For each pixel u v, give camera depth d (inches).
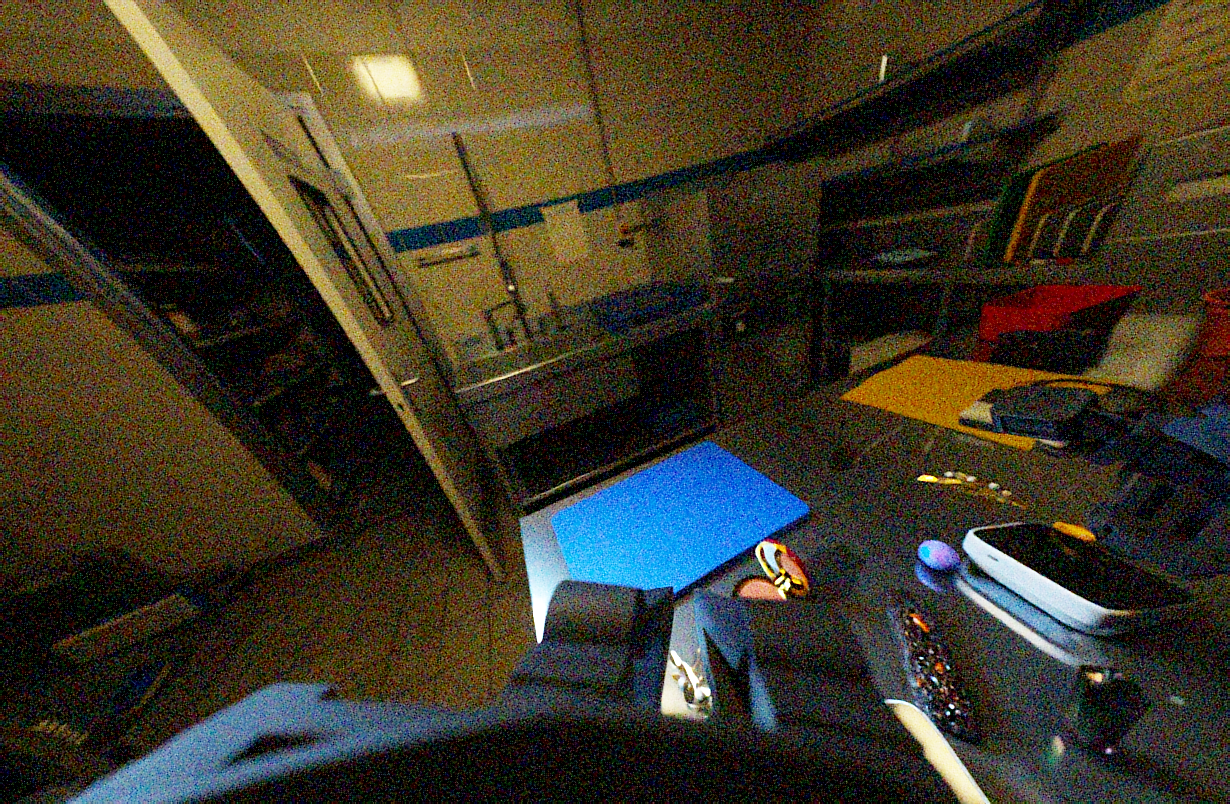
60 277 63.25
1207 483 12.20
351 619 70.63
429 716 2.22
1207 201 39.92
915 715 13.62
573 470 82.42
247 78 50.75
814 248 77.61
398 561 81.11
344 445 125.82
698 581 21.03
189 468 76.21
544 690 2.38
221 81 42.79
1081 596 16.00
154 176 152.32
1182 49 54.48
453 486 58.74
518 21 70.11
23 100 57.44
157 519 77.70
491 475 98.31
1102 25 58.23
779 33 87.46
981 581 18.76
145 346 67.91
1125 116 58.32
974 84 68.84
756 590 19.83
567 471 82.61
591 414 104.29
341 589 78.08
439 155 71.94
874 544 21.28
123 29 57.95
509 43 70.54
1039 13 53.62
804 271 78.83
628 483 29.78
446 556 78.80
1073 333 31.69
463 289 81.02
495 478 101.43
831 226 98.20
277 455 80.29
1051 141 63.68
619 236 87.08
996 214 55.49
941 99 72.75
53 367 66.34
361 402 138.89
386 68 66.12
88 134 133.36
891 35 76.75
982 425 27.41
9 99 57.20
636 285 94.88
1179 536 12.65
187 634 71.30
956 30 69.25
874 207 87.56
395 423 158.26
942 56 61.25
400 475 115.65
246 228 163.40
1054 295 38.58
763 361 84.45
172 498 77.17
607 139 81.28
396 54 66.04
